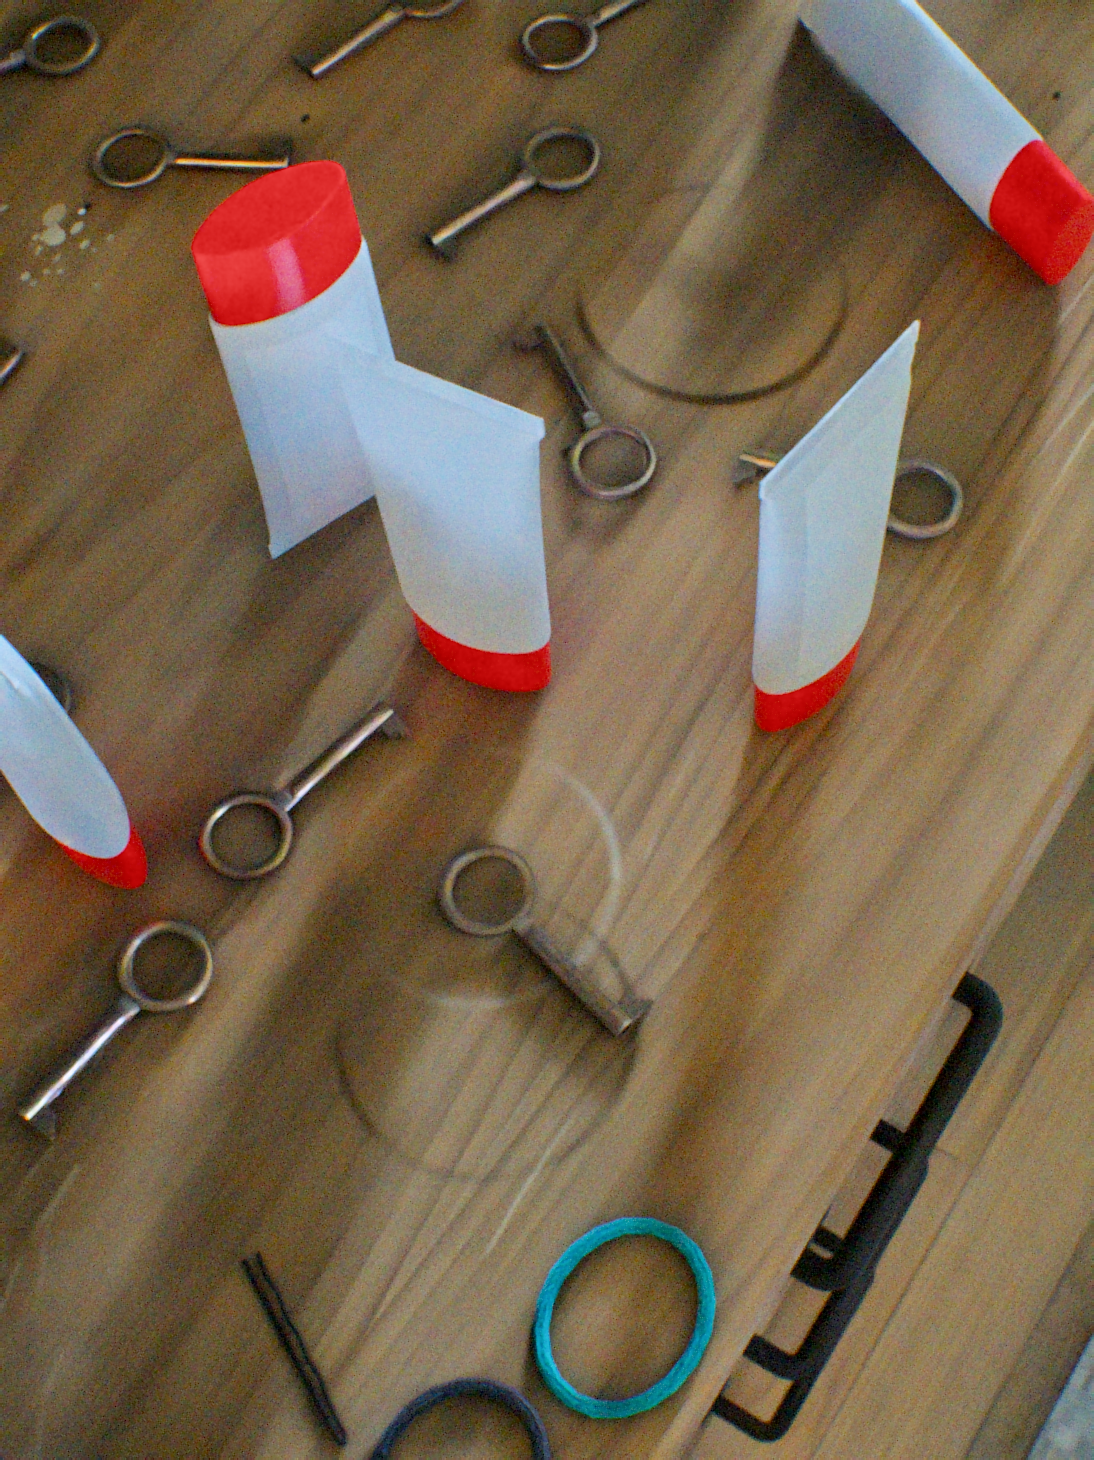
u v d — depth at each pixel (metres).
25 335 0.620
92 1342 0.487
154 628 0.572
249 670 0.565
